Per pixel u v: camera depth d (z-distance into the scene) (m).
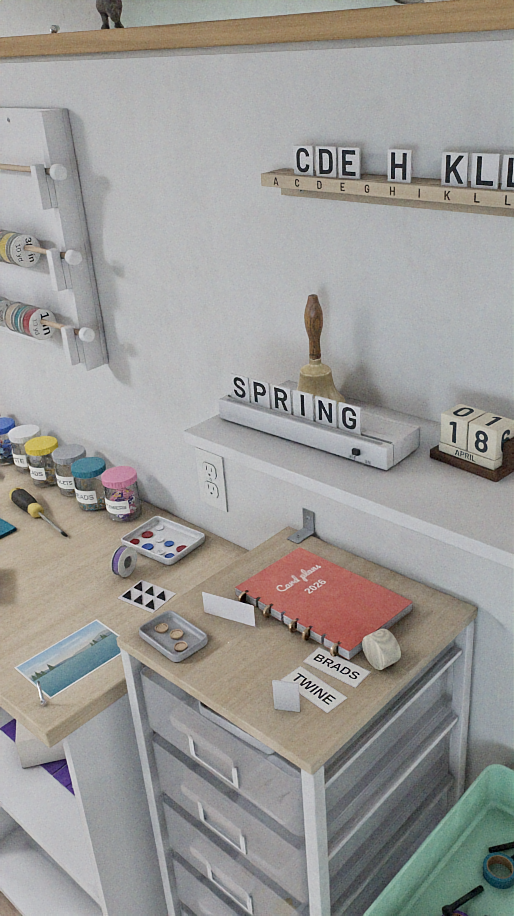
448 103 0.930
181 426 1.517
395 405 1.149
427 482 0.969
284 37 1.023
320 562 1.267
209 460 1.490
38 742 1.619
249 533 1.499
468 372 1.047
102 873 1.327
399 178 0.971
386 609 1.156
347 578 1.226
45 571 1.499
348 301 1.136
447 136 0.946
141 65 1.236
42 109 1.419
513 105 0.882
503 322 0.987
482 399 1.048
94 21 5.641
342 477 0.993
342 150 1.010
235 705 1.034
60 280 1.468
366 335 1.137
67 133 1.401
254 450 1.072
